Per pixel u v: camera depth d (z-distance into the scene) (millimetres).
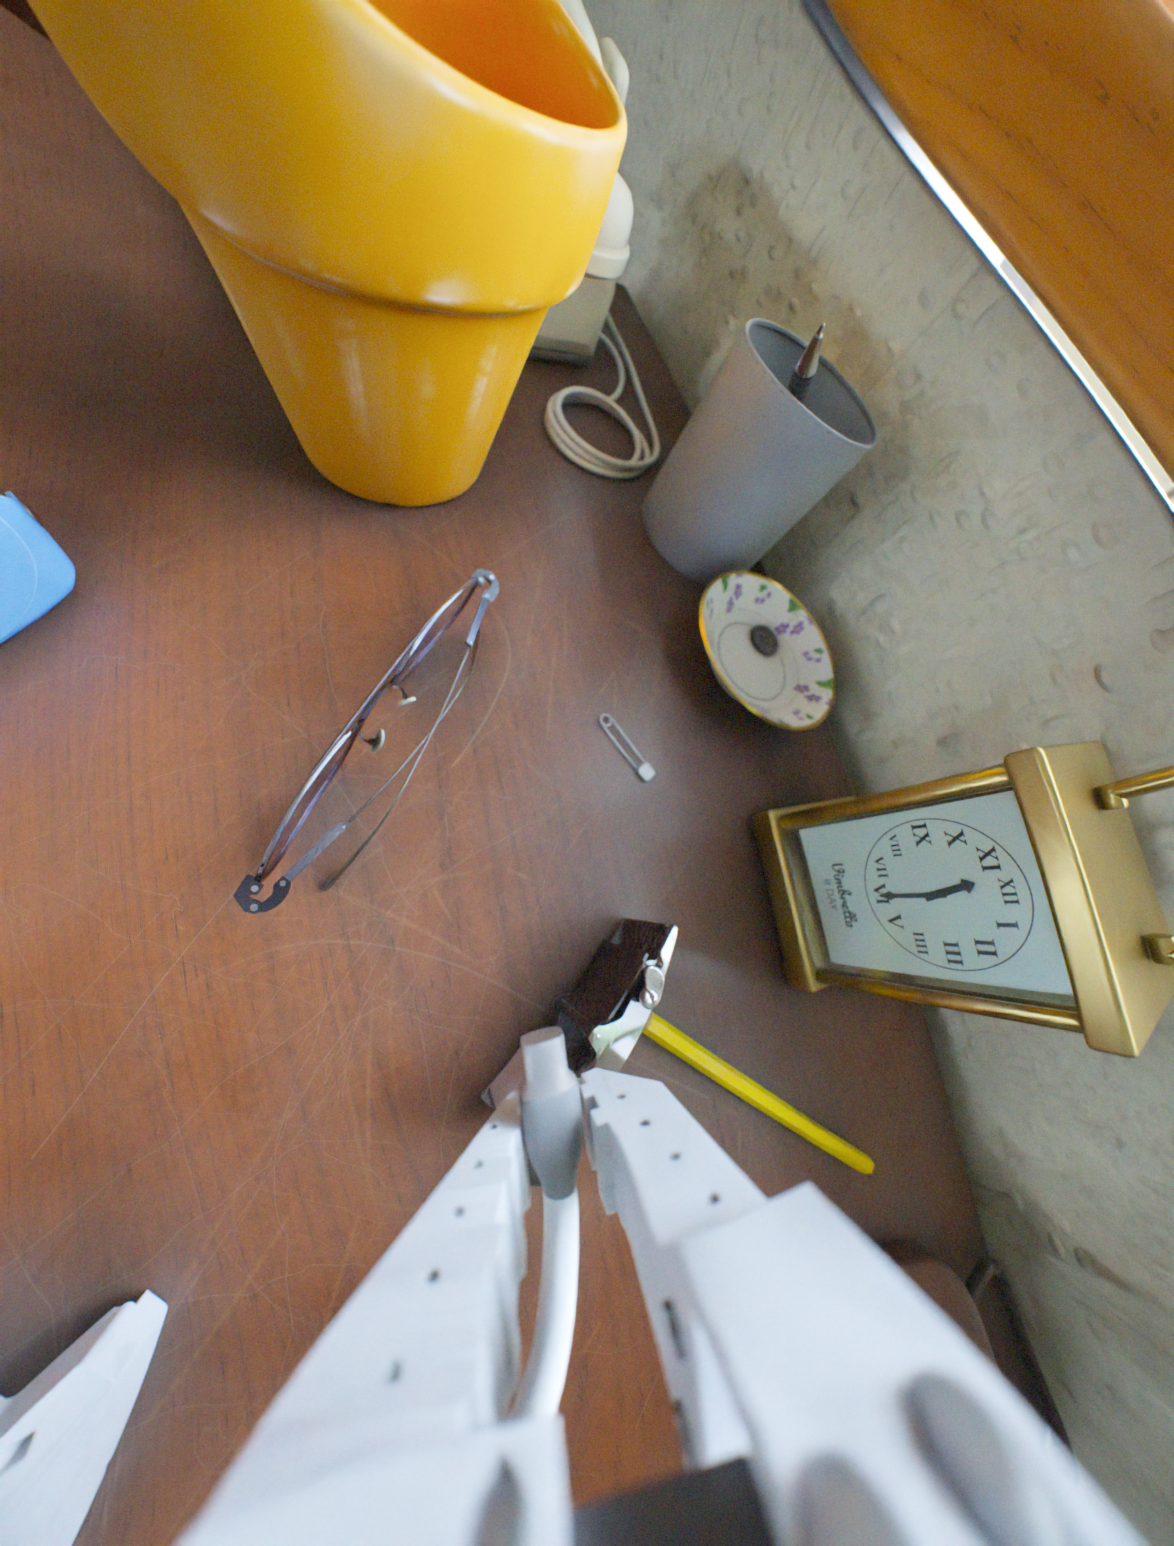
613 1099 75
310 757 138
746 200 225
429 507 182
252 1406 87
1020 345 141
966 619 185
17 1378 77
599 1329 120
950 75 131
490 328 110
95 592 123
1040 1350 190
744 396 152
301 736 138
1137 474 123
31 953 95
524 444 216
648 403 273
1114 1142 155
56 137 161
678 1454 116
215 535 143
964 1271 180
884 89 147
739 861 193
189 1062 104
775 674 229
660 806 185
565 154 75
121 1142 92
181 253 169
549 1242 67
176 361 154
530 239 86
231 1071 107
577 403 243
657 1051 155
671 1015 161
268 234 73
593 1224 130
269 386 168
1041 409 141
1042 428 142
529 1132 69
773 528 196
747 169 219
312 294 89
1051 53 114
